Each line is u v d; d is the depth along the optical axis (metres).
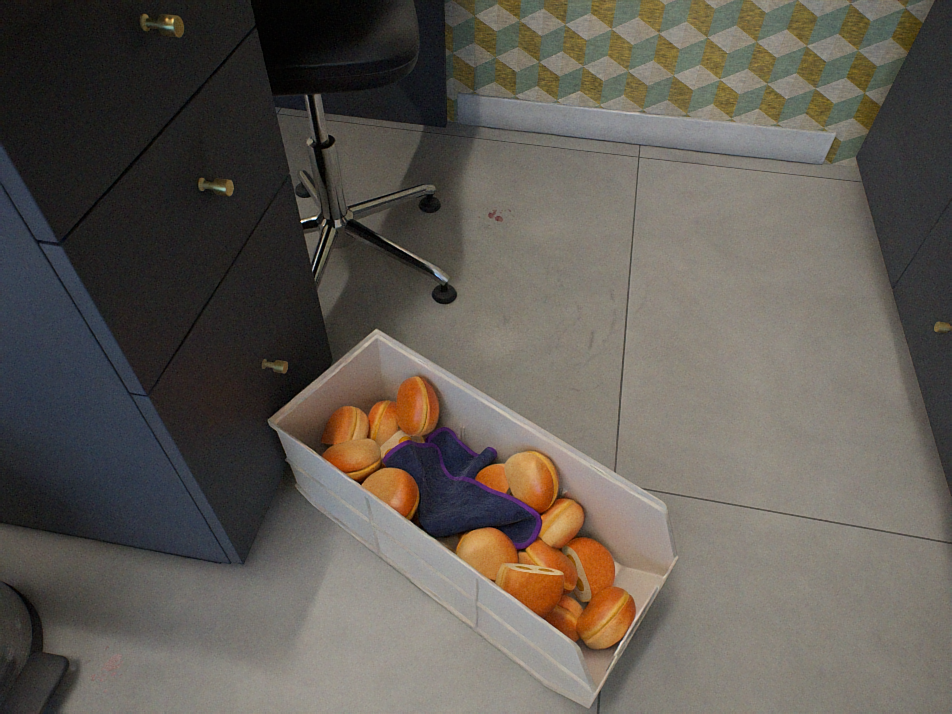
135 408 0.654
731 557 0.993
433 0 1.492
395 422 1.006
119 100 0.539
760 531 1.020
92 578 0.962
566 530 0.900
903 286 1.195
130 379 0.619
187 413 0.708
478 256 1.407
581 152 1.654
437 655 0.900
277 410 0.939
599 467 0.874
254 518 0.919
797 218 1.499
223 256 0.731
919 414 1.163
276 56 0.925
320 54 0.931
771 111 1.565
